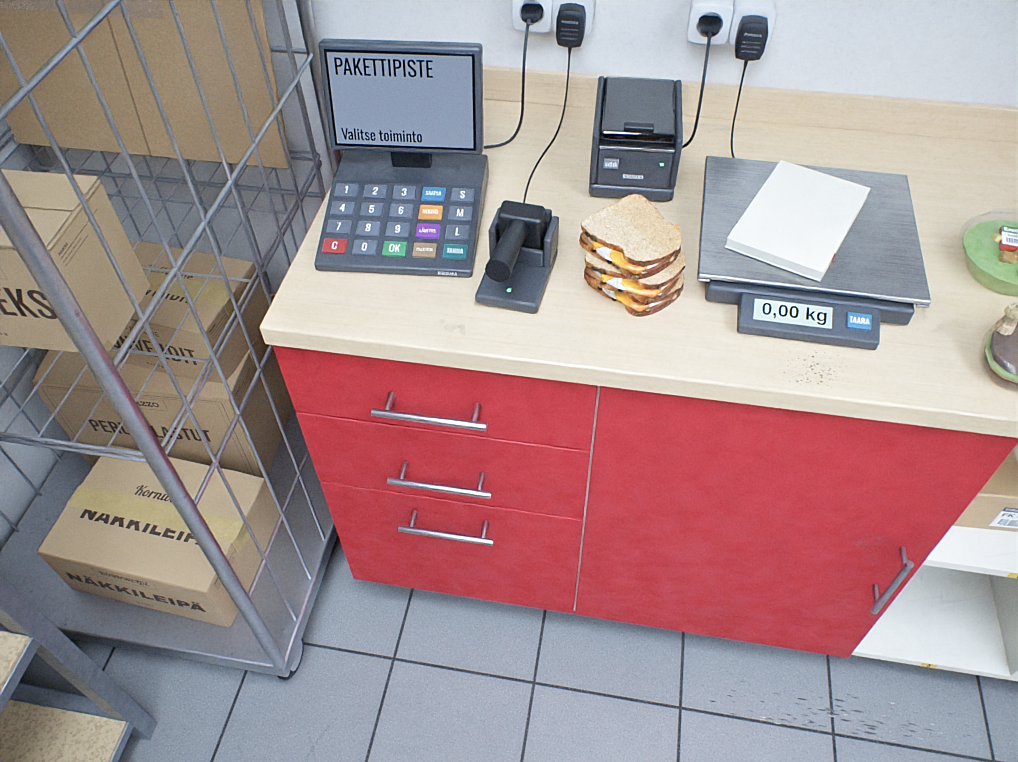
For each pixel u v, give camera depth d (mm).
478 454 1289
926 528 1229
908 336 1097
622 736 1635
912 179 1314
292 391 1248
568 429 1199
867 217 1182
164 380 1640
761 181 1239
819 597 1442
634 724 1650
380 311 1144
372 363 1162
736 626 1583
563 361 1079
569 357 1083
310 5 1312
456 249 1183
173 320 1537
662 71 1401
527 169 1348
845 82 1359
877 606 1345
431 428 1258
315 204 1766
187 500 1117
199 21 1316
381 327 1124
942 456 1098
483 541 1415
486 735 1641
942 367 1061
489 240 1150
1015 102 1335
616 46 1382
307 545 1734
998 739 1620
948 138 1384
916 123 1375
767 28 1242
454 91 1166
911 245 1141
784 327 1084
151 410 1667
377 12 1410
